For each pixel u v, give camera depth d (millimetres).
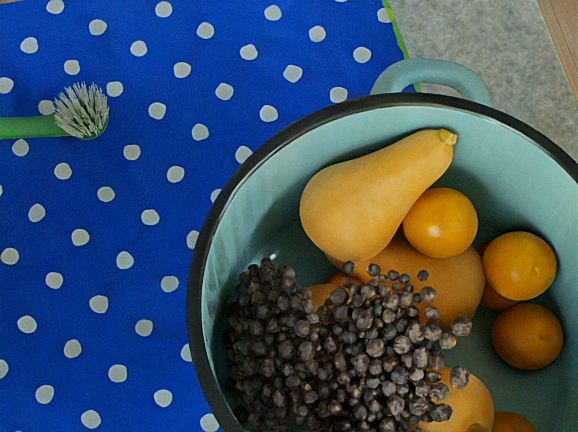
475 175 959
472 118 871
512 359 978
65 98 1040
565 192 877
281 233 1033
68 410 1003
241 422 949
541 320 972
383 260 956
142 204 1052
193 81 1083
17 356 1015
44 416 1002
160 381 1010
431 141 887
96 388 1008
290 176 925
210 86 1082
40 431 998
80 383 1009
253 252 1011
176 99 1078
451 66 915
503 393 1006
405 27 1099
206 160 1063
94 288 1031
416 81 916
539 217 945
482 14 1103
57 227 1046
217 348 1003
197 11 1102
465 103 868
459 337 1018
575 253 920
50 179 1057
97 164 1061
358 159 918
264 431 997
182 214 1050
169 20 1099
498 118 865
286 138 860
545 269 939
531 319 971
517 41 1096
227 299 1006
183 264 1038
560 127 1074
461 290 940
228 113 1075
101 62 1088
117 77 1084
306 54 1091
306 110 1076
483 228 1038
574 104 1080
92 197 1053
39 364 1013
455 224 911
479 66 1090
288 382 885
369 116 879
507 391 1007
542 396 1006
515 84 1085
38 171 1059
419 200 923
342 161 950
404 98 869
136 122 1072
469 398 882
